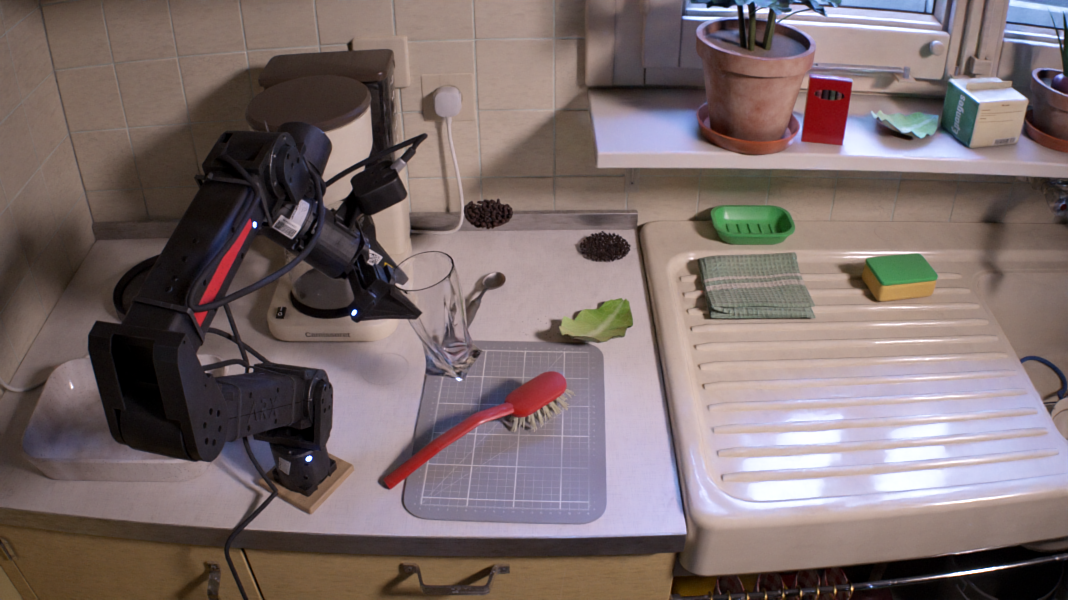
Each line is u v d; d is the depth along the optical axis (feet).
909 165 3.667
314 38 4.023
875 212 4.581
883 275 4.025
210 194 2.420
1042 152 3.726
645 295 4.150
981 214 4.578
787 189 4.506
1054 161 3.658
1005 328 4.444
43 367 3.743
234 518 3.086
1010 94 3.652
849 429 3.414
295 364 3.781
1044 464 3.182
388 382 3.690
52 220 4.114
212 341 3.905
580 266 4.342
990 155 3.680
